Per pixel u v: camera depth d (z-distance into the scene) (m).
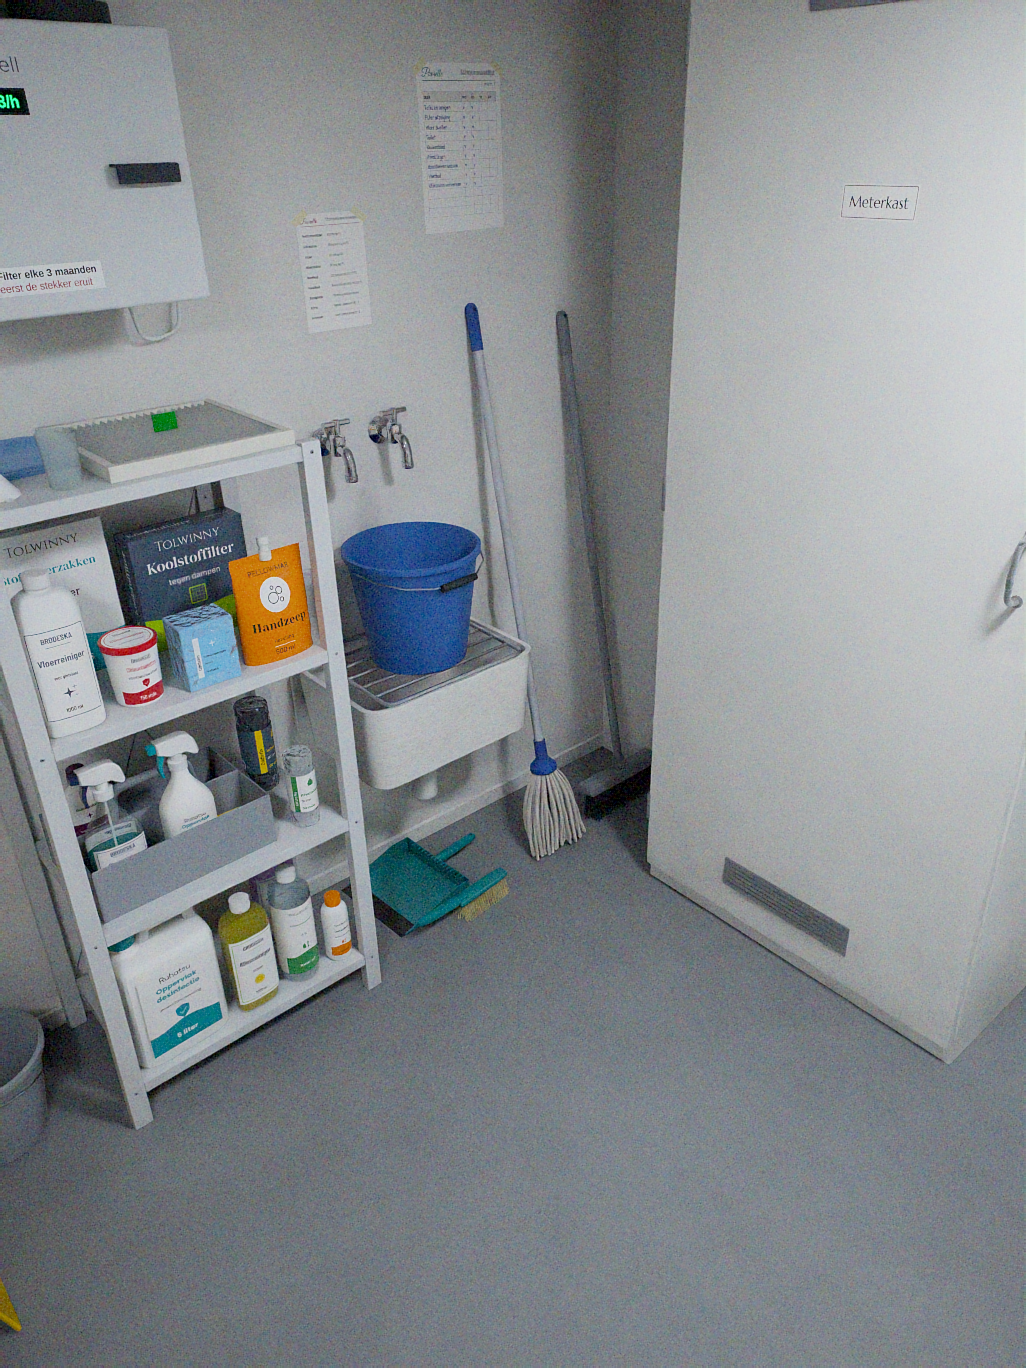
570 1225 1.787
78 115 1.404
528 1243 1.760
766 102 1.669
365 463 2.227
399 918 2.467
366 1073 2.077
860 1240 1.757
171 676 1.794
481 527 2.514
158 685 1.709
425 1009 2.221
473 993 2.259
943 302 1.558
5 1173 1.904
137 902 1.832
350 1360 1.605
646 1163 1.888
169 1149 1.937
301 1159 1.910
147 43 1.429
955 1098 2.002
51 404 1.770
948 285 1.545
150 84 1.448
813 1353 1.602
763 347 1.819
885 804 1.947
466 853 2.691
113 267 1.496
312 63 1.862
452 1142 1.934
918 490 1.687
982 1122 1.955
